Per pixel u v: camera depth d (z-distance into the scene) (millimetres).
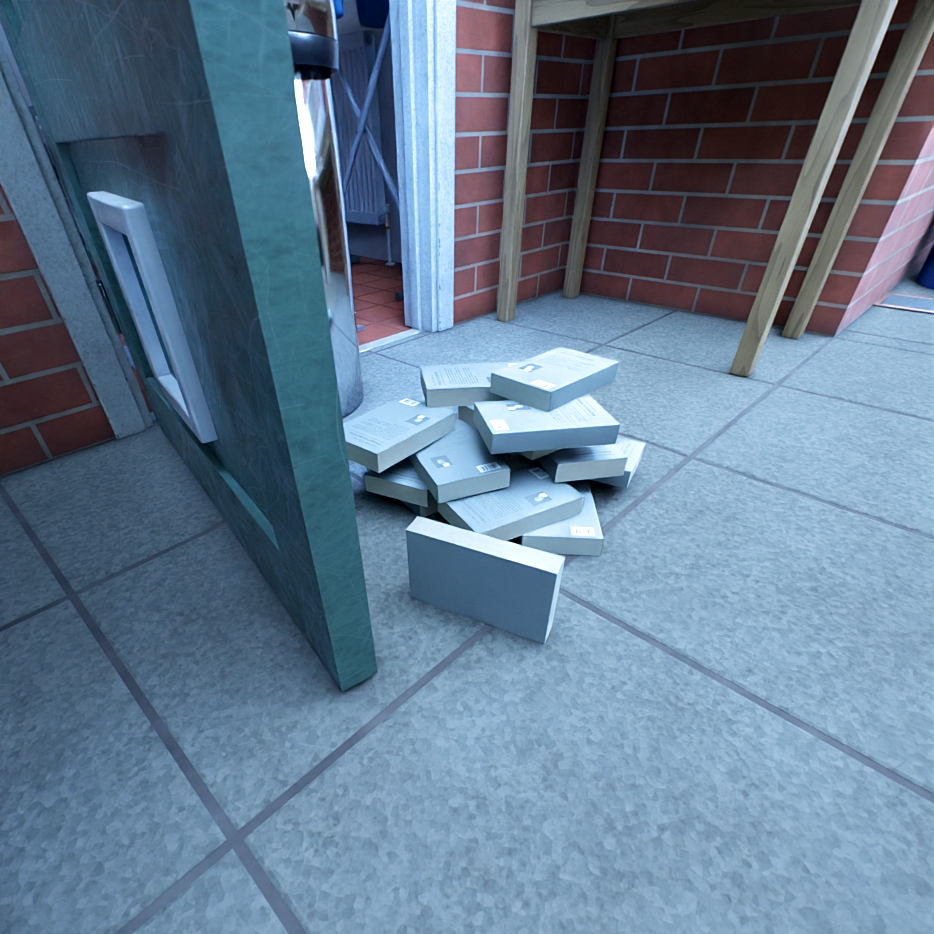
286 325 310
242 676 567
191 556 733
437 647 591
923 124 1111
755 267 1436
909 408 1037
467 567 573
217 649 598
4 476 932
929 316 1506
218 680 564
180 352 556
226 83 237
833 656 566
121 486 889
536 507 701
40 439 944
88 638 618
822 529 740
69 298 871
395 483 762
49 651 604
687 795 454
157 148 374
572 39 1400
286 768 483
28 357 879
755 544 718
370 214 2234
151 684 563
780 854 415
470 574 578
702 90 1339
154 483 893
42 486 897
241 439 521
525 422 695
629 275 1680
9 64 719
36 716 536
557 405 728
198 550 744
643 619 615
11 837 443
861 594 638
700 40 1296
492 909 392
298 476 371
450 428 803
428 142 1235
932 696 524
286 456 366
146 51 282
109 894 407
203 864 424
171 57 257
